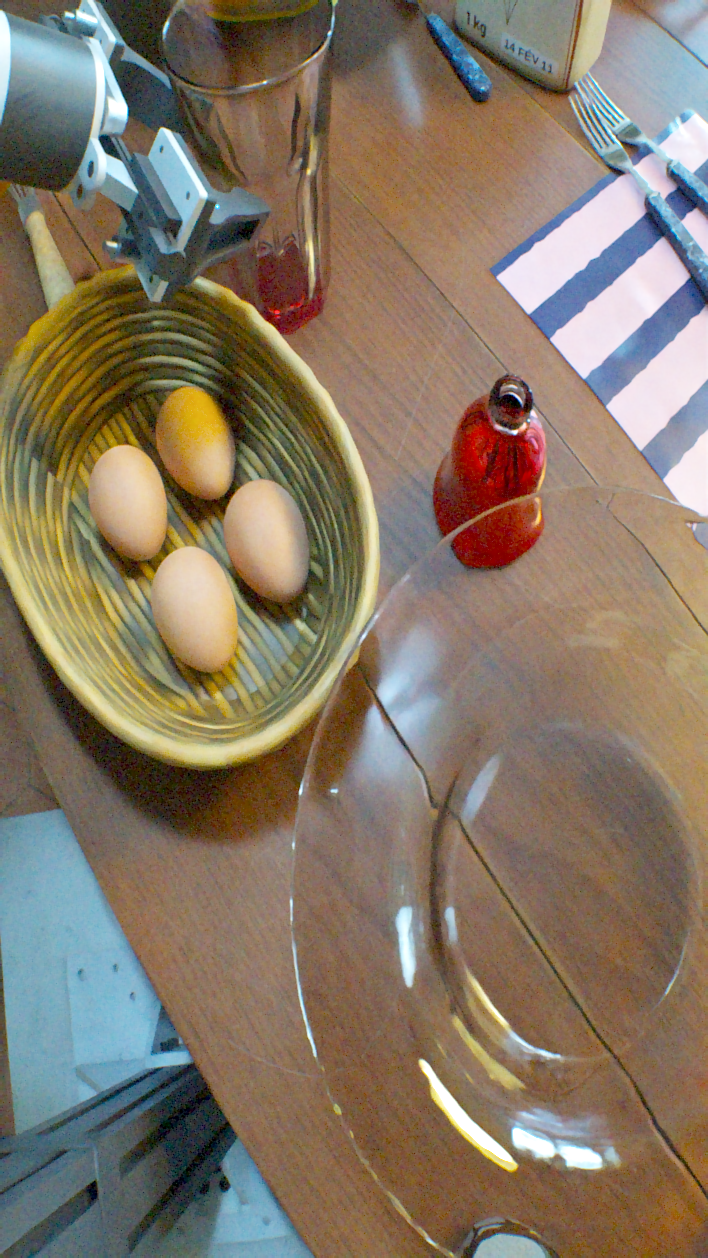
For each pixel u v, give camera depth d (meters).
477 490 0.356
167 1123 0.406
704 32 0.537
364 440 0.422
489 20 0.492
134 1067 0.527
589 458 0.417
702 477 0.412
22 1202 0.211
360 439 0.422
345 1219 0.310
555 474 0.414
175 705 0.366
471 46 0.523
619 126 0.494
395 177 0.481
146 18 0.546
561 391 0.430
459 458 0.358
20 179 0.265
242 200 0.320
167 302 0.296
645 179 0.480
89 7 0.305
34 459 0.379
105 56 0.301
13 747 1.148
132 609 0.391
